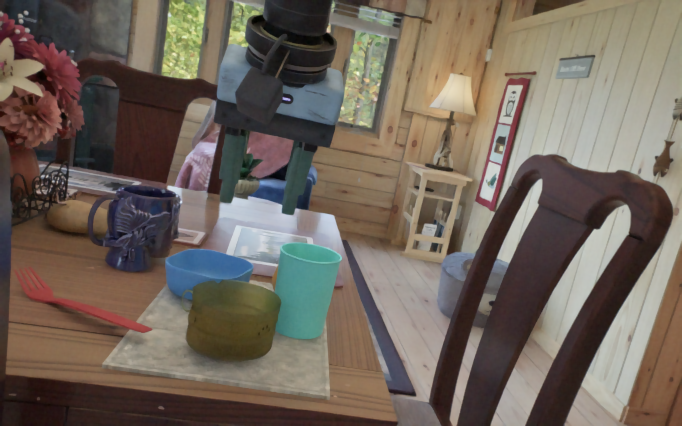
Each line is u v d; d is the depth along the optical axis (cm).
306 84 42.0
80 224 85.2
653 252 74.3
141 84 141.9
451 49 433.0
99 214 86.0
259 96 34.6
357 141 444.9
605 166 267.8
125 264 76.2
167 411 50.6
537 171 105.6
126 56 408.5
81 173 127.2
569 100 309.9
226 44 426.7
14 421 49.4
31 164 86.5
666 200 74.5
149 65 412.2
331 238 117.0
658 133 236.2
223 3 416.0
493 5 429.2
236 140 45.4
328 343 66.7
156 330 60.4
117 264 76.3
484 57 437.7
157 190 82.0
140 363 53.2
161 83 142.6
